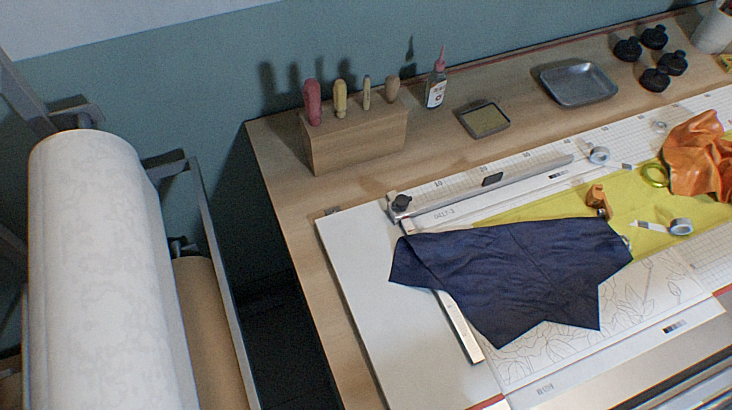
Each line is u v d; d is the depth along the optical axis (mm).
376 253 797
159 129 923
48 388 456
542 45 1147
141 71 807
